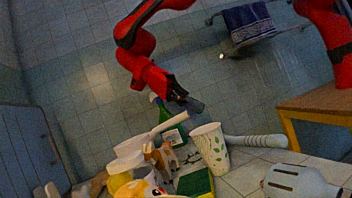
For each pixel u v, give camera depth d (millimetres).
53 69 827
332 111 399
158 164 441
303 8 556
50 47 831
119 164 320
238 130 940
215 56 951
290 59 1023
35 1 832
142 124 871
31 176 503
